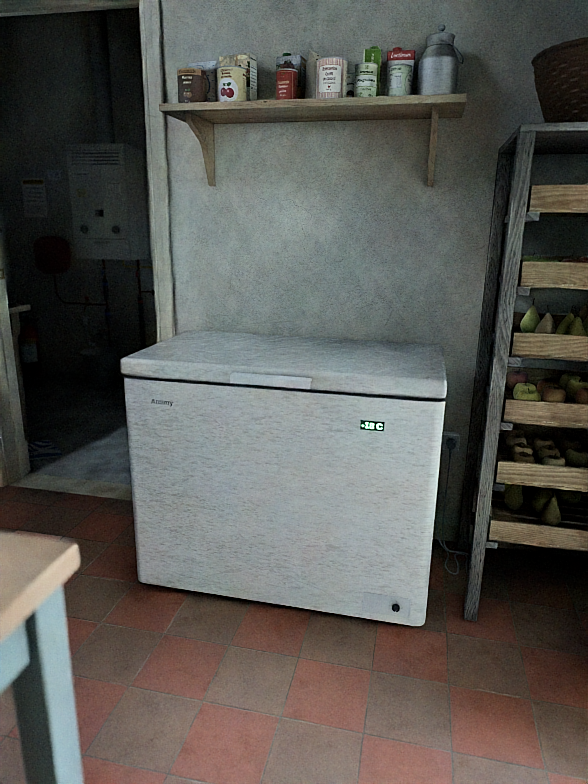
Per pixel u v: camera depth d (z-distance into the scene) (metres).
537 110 1.884
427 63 1.798
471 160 1.967
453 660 1.707
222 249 2.246
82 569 2.128
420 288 2.118
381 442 1.650
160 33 2.073
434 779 1.338
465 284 2.079
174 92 2.127
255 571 1.866
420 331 2.160
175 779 1.328
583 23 1.794
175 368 1.730
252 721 1.486
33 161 4.499
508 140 1.691
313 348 1.951
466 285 2.079
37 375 4.832
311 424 1.684
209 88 2.010
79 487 2.789
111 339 4.766
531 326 1.902
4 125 4.473
